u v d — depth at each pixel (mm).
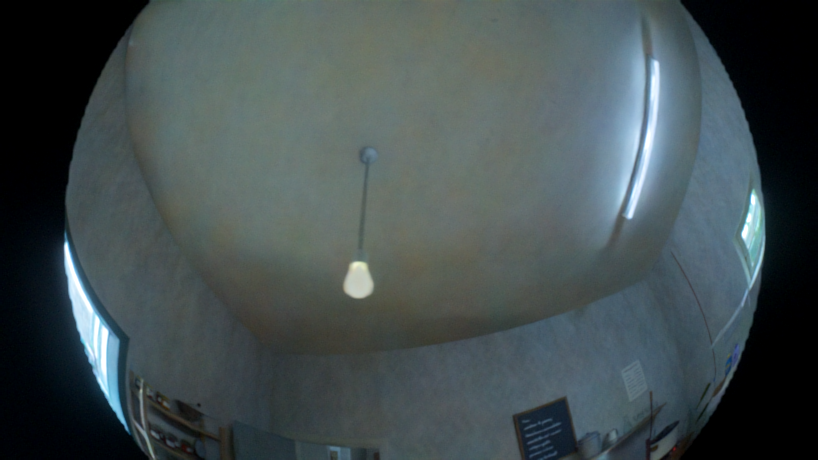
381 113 1028
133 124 670
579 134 1136
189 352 1163
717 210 961
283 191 1205
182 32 491
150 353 741
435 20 780
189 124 857
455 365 2198
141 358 626
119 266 650
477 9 744
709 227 1125
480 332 2331
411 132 1097
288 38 745
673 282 1778
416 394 2026
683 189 1450
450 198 1338
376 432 1762
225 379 1456
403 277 1691
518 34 814
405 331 2156
